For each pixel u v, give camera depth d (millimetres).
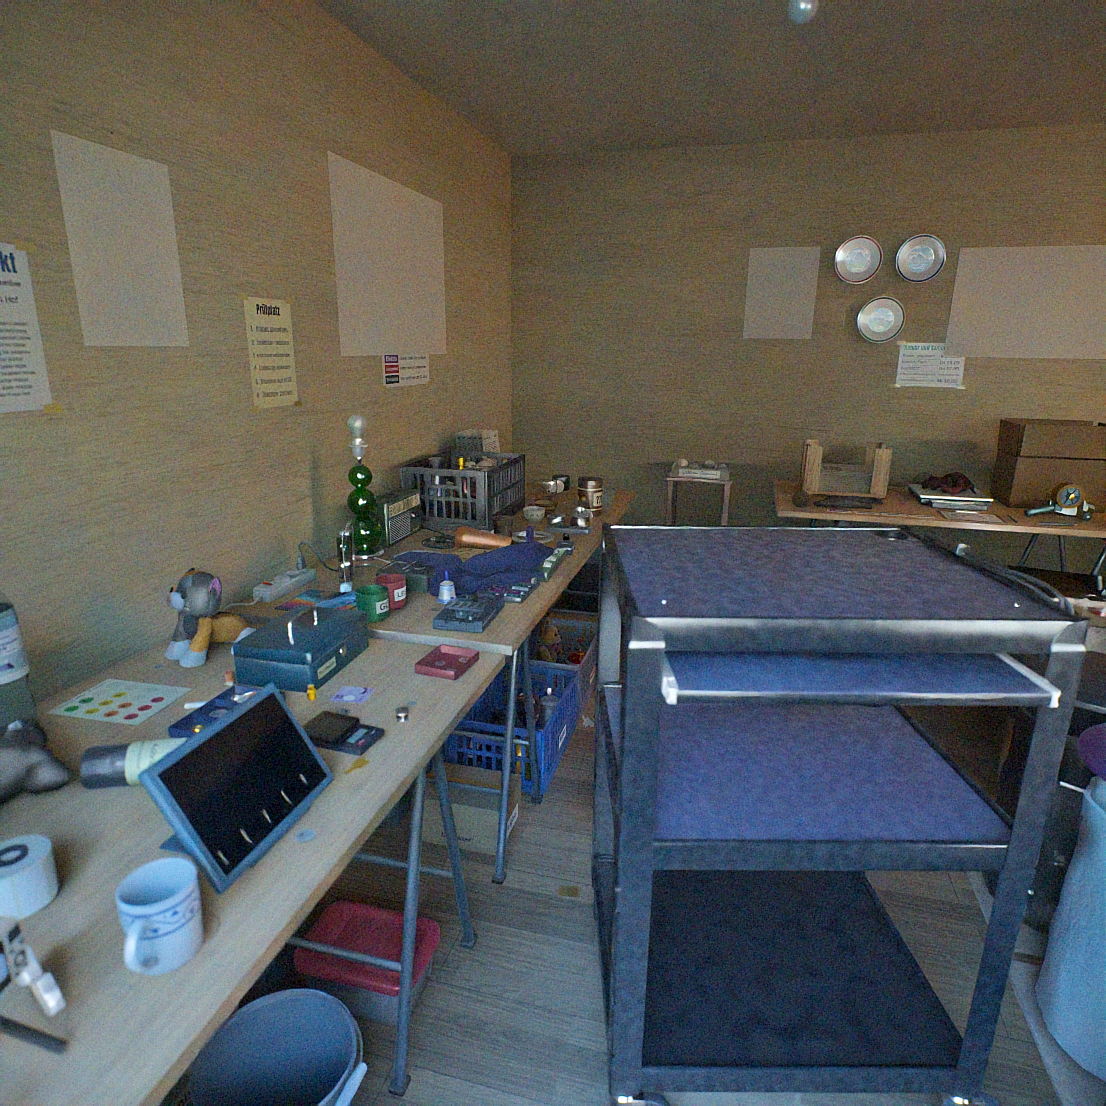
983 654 1158
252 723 1063
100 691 1460
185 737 1283
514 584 2123
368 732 1290
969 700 1030
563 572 2265
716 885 1732
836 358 3718
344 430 2503
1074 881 1480
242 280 1947
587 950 1785
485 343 3744
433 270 3071
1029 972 1721
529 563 2225
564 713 2597
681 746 1437
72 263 1459
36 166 1374
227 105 1840
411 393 2974
